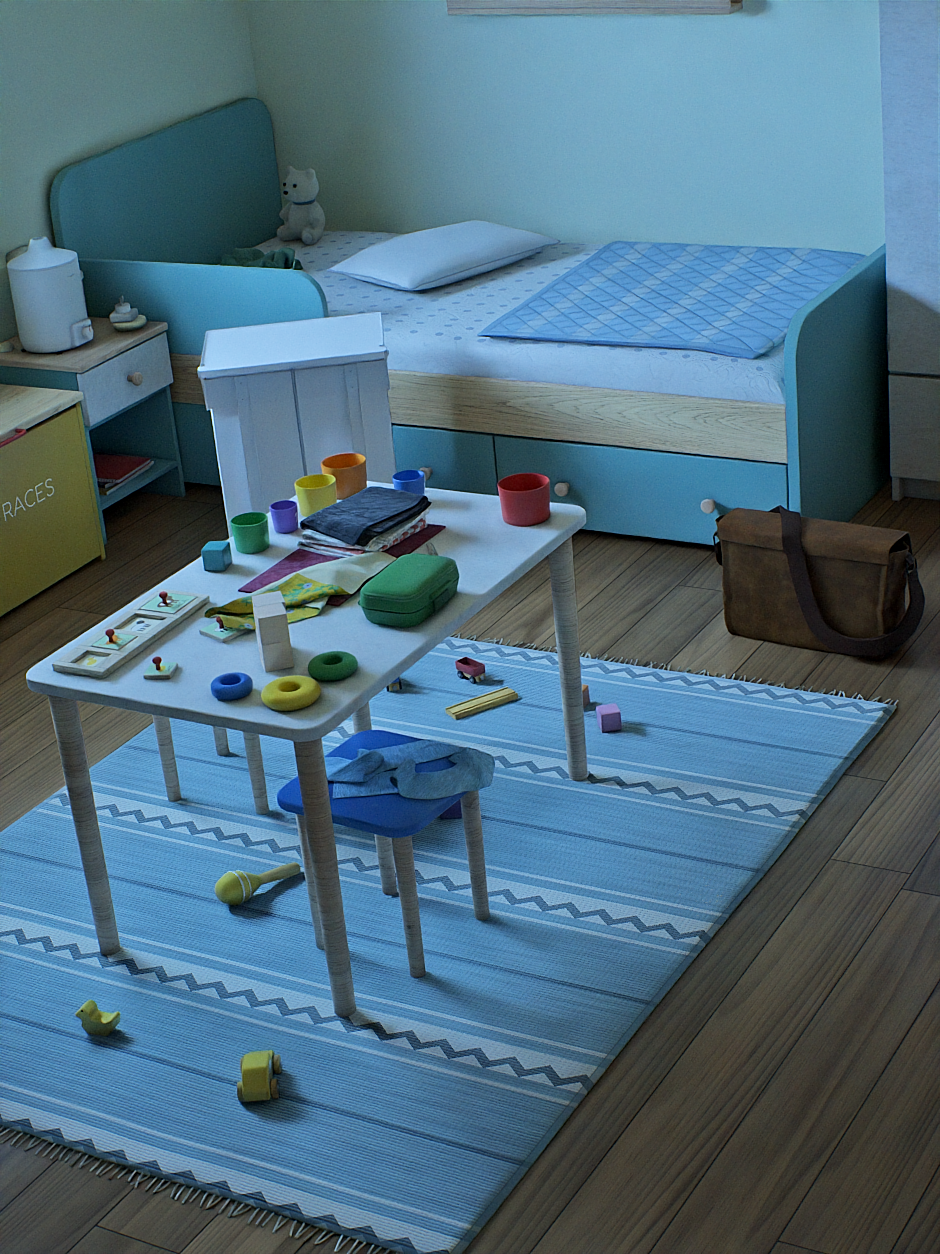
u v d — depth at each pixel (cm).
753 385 475.3
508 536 377.0
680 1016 334.5
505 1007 340.5
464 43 582.3
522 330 504.9
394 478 395.3
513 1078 323.5
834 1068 318.6
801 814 385.4
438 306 533.1
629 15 555.3
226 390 487.9
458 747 357.1
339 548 375.3
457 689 444.0
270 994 349.9
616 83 565.0
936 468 503.3
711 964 346.5
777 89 543.6
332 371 487.5
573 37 565.7
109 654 345.7
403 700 441.7
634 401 487.9
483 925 362.7
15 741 442.6
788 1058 322.0
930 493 512.1
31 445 499.3
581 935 357.0
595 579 488.7
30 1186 311.1
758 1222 289.5
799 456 472.4
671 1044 328.2
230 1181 307.6
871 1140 302.7
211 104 604.2
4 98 532.2
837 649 439.0
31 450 499.6
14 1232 302.0
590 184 580.9
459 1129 313.6
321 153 619.4
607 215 582.2
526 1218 295.1
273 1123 319.0
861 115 535.3
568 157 580.9
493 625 471.6
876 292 501.5
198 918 373.1
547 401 499.4
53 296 520.7
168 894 381.3
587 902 366.0
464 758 350.3
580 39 564.9
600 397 491.9
